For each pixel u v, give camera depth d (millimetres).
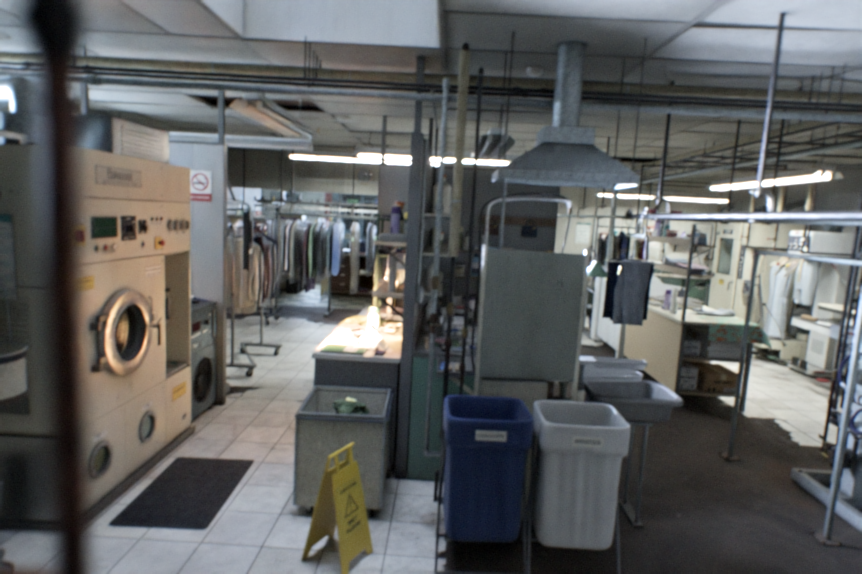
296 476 3260
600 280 8562
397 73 3635
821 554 3232
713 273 9098
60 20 331
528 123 5767
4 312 2901
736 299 8430
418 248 3834
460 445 2751
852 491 3755
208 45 3549
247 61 3906
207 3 2861
